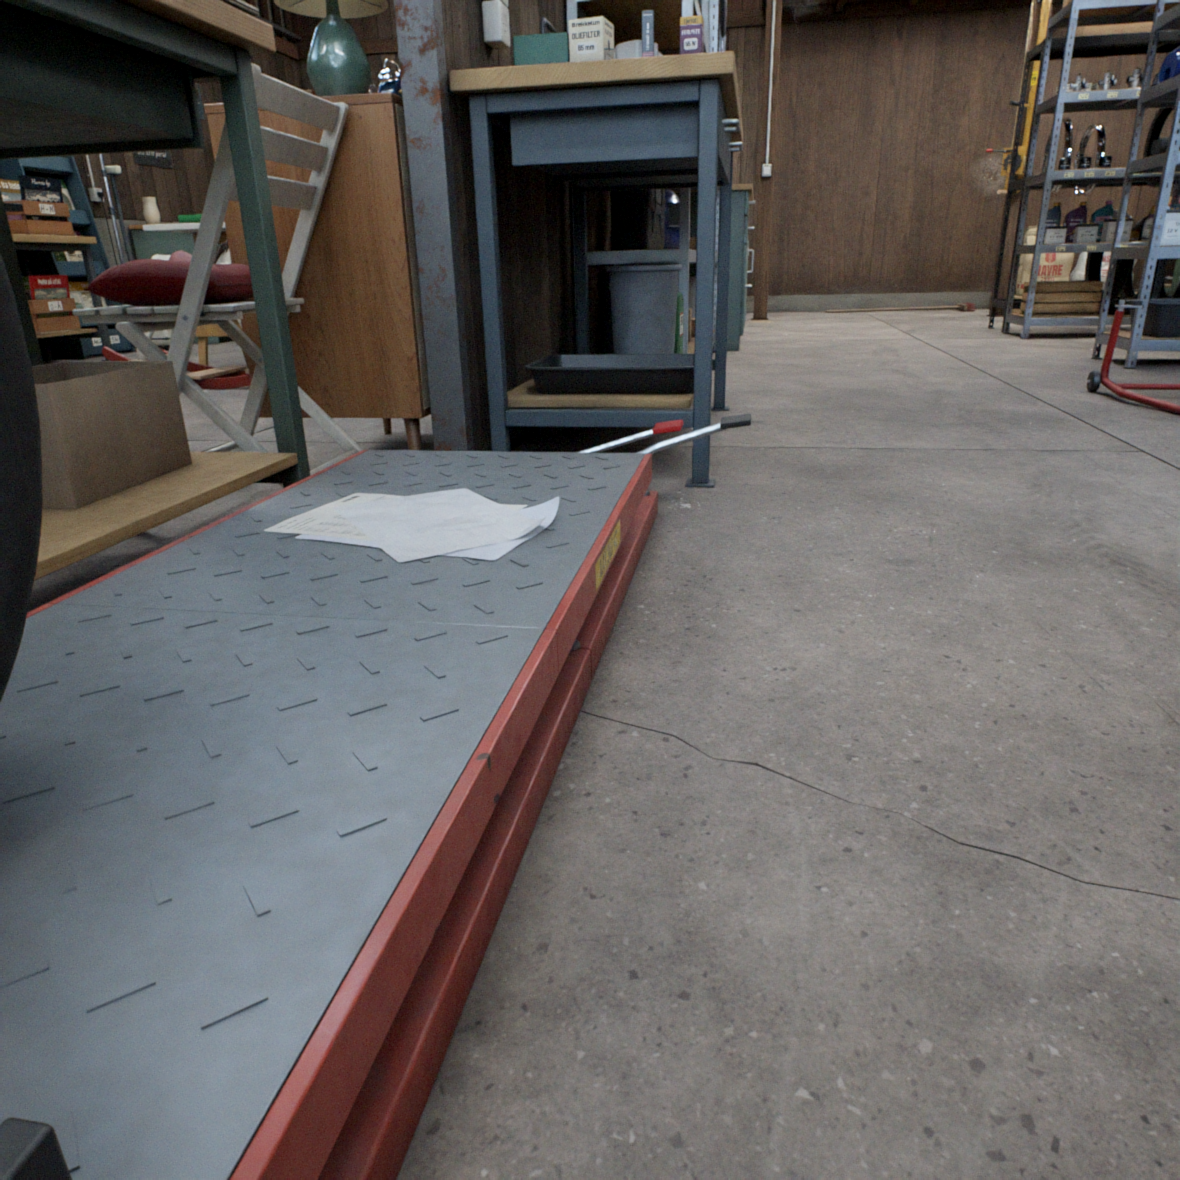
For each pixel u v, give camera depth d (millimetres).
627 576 1418
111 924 462
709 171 1836
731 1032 609
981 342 5253
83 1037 394
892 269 8404
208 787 583
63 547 1058
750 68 8013
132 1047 388
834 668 1143
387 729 650
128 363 1453
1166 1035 597
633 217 3144
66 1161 337
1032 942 681
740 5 7851
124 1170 335
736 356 4849
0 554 484
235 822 545
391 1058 537
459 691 705
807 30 7826
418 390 2054
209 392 3954
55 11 1007
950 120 7878
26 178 4969
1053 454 2312
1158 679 1091
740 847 800
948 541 1635
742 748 962
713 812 852
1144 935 685
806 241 8452
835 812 847
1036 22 6545
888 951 676
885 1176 511
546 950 686
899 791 877
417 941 488
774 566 1527
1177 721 993
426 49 1783
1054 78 7625
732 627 1279
